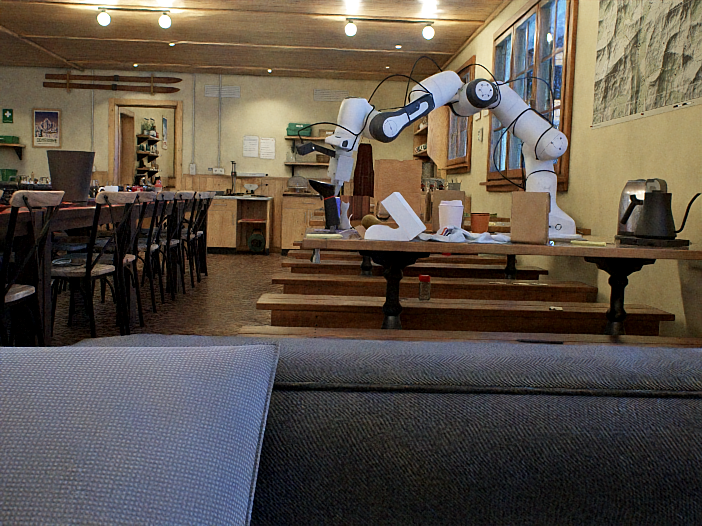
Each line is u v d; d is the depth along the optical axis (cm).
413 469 60.1
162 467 48.3
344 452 60.5
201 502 48.3
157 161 1436.7
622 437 61.5
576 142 450.5
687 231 310.8
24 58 1005.6
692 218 307.0
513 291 392.2
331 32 778.9
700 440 62.0
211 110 1088.4
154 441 49.3
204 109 1087.8
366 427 61.5
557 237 275.3
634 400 64.7
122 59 987.6
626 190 297.4
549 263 496.4
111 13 726.0
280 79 1088.3
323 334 238.0
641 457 60.7
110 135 1084.5
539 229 249.6
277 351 60.4
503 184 603.0
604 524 60.3
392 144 1102.7
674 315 306.9
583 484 59.8
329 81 1091.3
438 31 757.4
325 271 475.2
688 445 61.7
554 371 65.6
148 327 485.9
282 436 61.0
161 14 723.2
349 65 976.2
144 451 48.5
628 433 61.7
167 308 564.5
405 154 1104.7
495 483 59.5
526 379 65.1
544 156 273.6
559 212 278.3
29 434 47.4
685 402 64.8
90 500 45.1
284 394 63.5
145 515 45.8
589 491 59.8
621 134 382.7
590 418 62.4
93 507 44.8
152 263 720.7
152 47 895.7
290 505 59.9
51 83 1071.5
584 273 430.3
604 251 244.2
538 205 249.5
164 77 1076.9
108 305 569.4
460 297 391.1
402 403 63.1
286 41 833.2
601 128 410.5
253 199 1041.3
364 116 257.9
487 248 242.3
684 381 65.7
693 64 309.0
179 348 57.9
